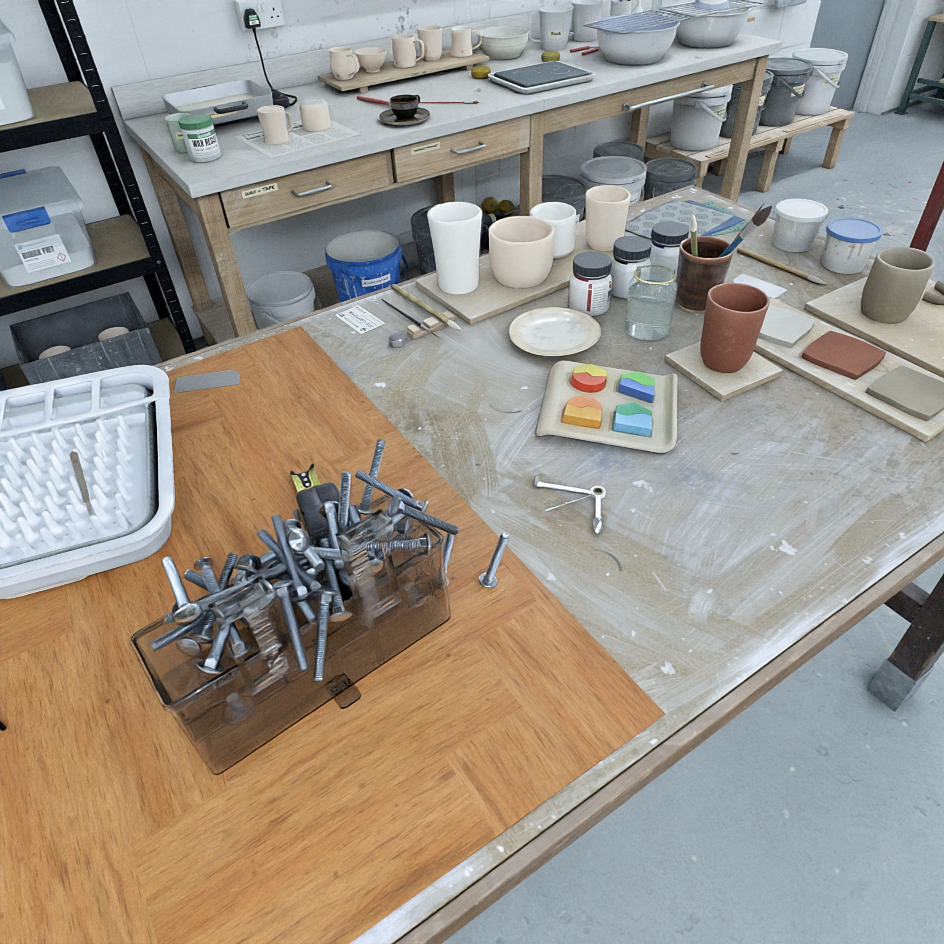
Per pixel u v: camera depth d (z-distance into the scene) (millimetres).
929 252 3266
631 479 912
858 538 824
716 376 1051
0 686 719
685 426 987
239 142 2133
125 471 894
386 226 3129
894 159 4137
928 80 4553
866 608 759
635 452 950
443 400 1053
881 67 4611
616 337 1162
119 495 824
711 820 1460
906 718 1607
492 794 620
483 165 3234
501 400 1047
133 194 2096
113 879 581
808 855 1405
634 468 927
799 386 1045
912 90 4646
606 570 803
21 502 818
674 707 677
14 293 2074
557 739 655
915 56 4591
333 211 2952
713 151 3502
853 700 1644
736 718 1622
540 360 1121
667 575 795
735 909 1340
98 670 728
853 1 4256
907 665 1538
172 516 890
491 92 2429
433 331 1195
